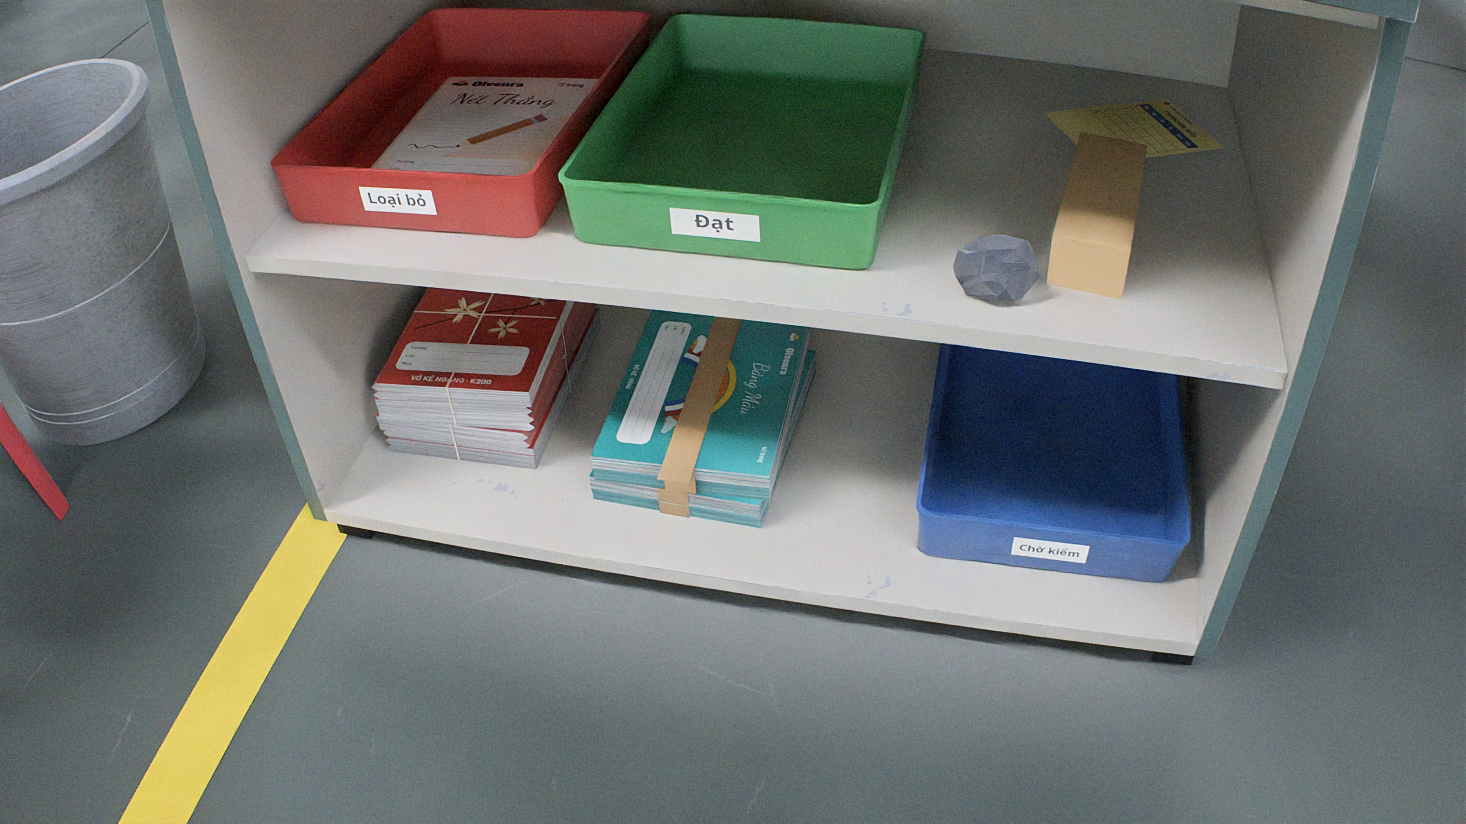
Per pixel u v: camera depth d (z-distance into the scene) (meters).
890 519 1.169
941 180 1.036
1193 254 0.945
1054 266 0.905
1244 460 0.953
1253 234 0.966
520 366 1.205
